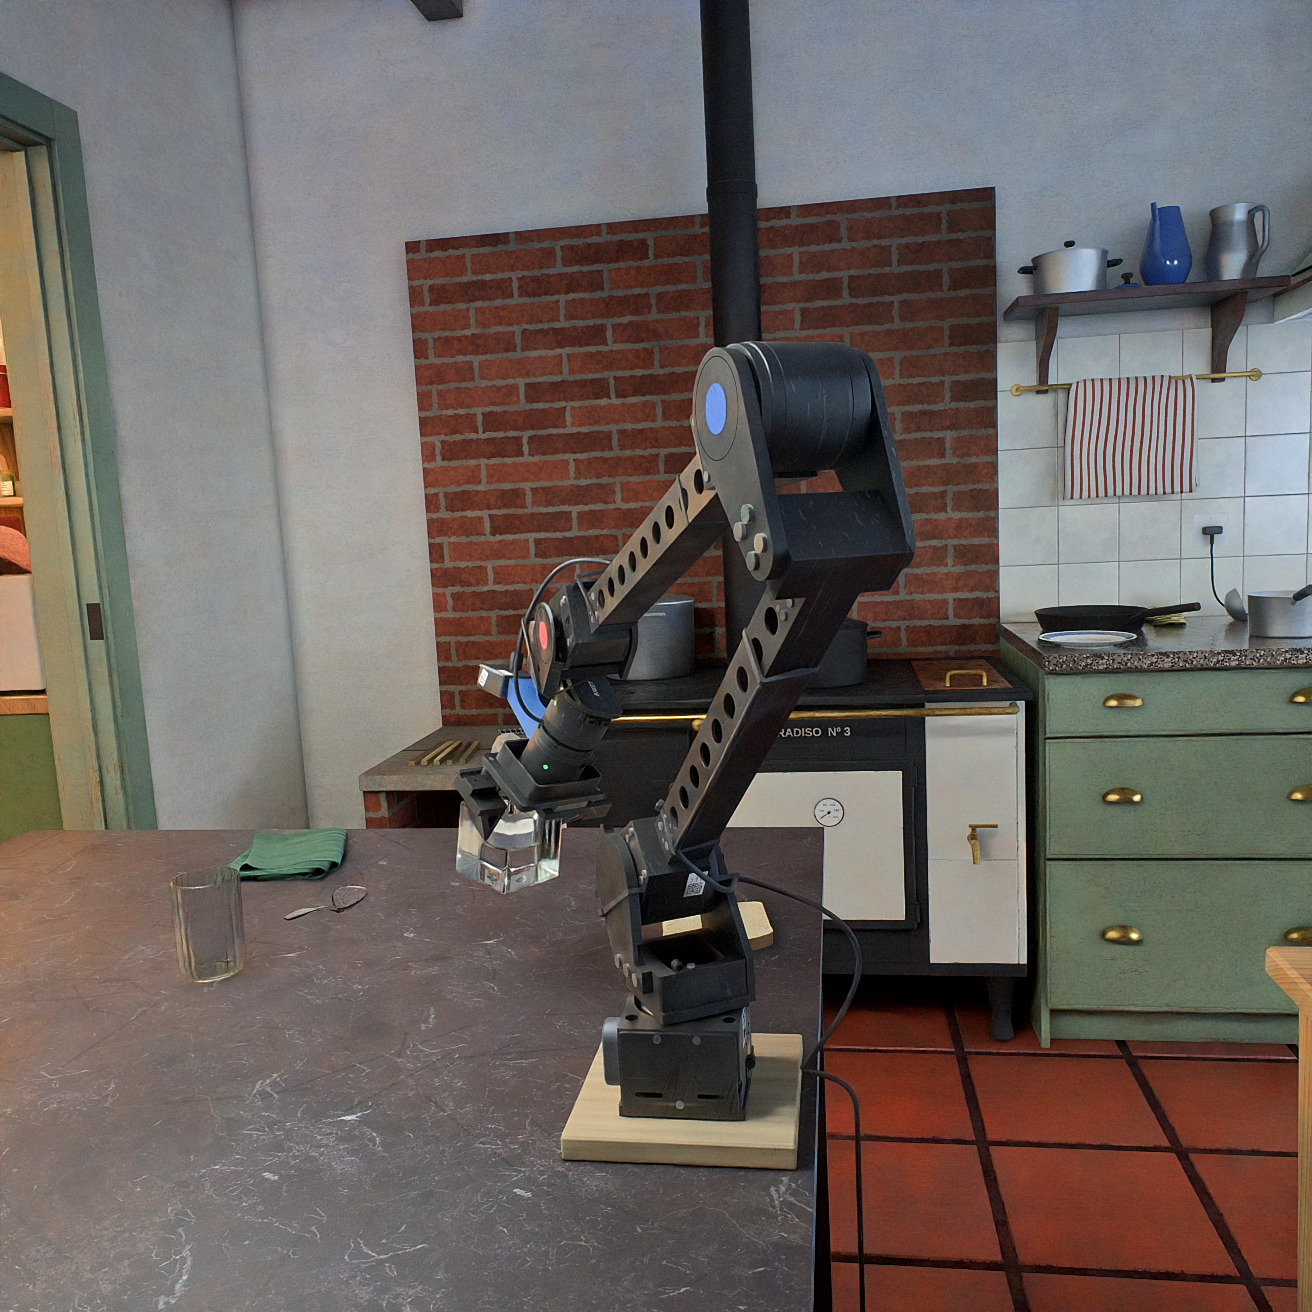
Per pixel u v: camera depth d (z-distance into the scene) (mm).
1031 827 2551
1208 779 2361
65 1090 908
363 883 1394
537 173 2985
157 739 2610
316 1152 799
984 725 2427
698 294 2934
